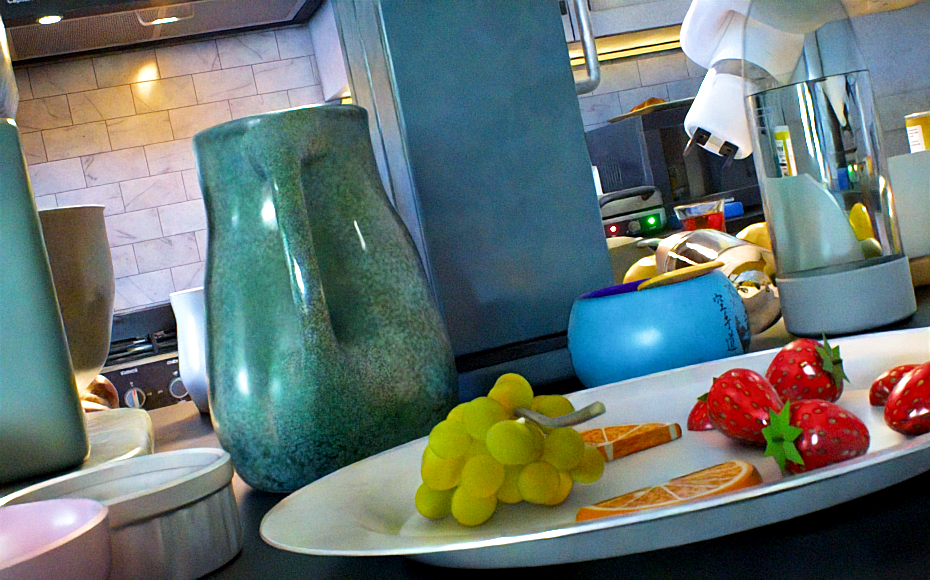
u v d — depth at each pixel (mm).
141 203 2942
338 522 449
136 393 2290
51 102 2883
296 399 602
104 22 2611
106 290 833
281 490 633
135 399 2288
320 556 491
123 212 2929
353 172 647
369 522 464
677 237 960
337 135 639
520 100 796
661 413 582
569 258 805
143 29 2764
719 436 527
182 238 2970
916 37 3647
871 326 766
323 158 634
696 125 1187
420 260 676
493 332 789
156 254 2951
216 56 3000
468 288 784
